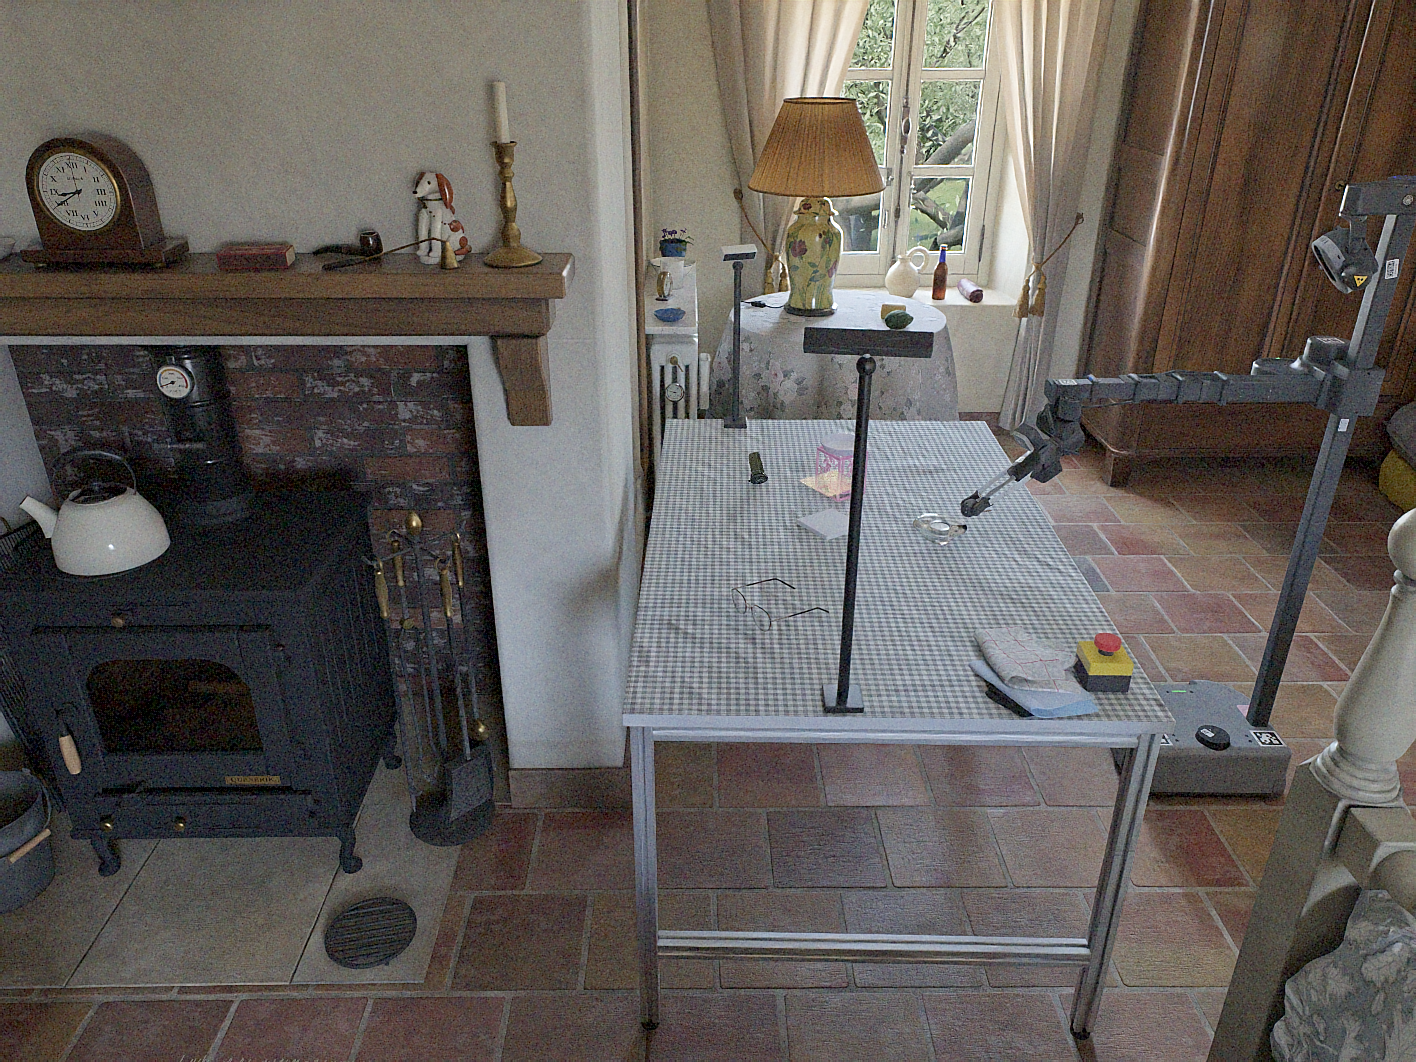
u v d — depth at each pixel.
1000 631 1.807
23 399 2.514
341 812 2.190
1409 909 1.157
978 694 1.669
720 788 2.552
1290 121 3.606
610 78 2.166
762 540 2.159
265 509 2.253
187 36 1.770
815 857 2.344
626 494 2.615
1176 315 3.885
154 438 2.560
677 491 2.382
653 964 1.872
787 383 3.505
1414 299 3.871
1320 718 2.809
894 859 2.338
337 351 2.466
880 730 1.637
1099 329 4.313
